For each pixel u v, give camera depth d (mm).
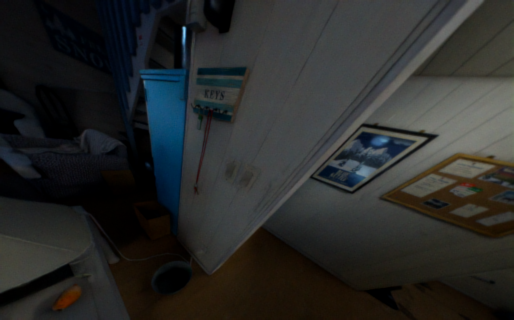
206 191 612
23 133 1434
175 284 916
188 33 432
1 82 1503
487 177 698
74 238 243
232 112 353
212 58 347
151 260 1018
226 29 295
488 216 739
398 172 901
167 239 1240
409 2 157
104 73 1949
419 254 983
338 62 209
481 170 703
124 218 1308
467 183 743
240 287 1042
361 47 190
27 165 1029
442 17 148
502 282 1759
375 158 939
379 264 1171
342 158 1058
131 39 1126
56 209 279
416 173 853
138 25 1019
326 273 1488
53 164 1072
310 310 1048
